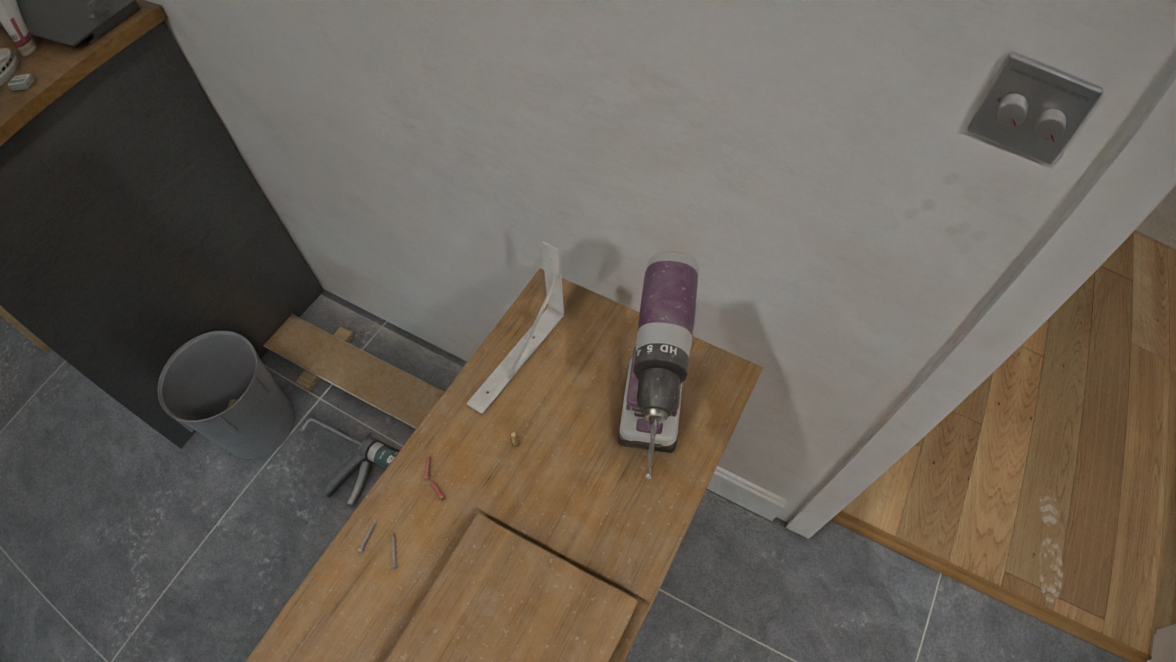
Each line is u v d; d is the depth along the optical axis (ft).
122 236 3.926
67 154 3.380
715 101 2.250
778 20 1.897
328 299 5.910
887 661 4.311
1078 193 1.814
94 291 3.881
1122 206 1.721
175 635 4.279
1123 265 6.367
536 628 2.239
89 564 4.511
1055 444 5.228
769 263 2.759
